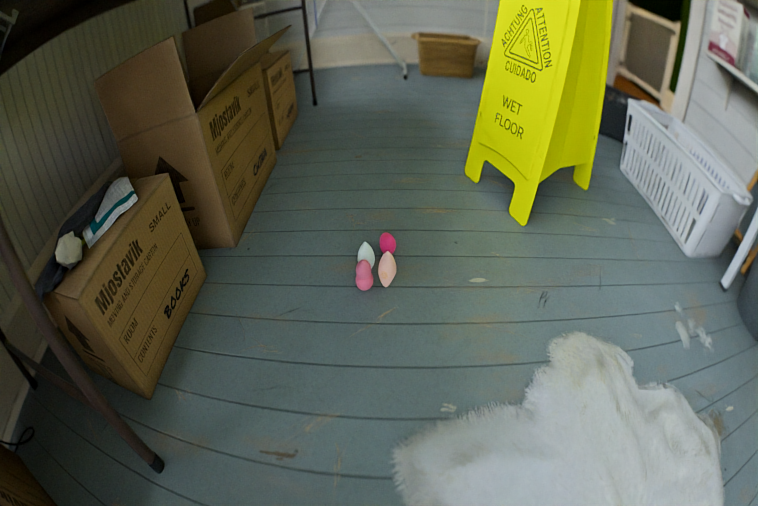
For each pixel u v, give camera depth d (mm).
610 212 818
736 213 516
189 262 624
